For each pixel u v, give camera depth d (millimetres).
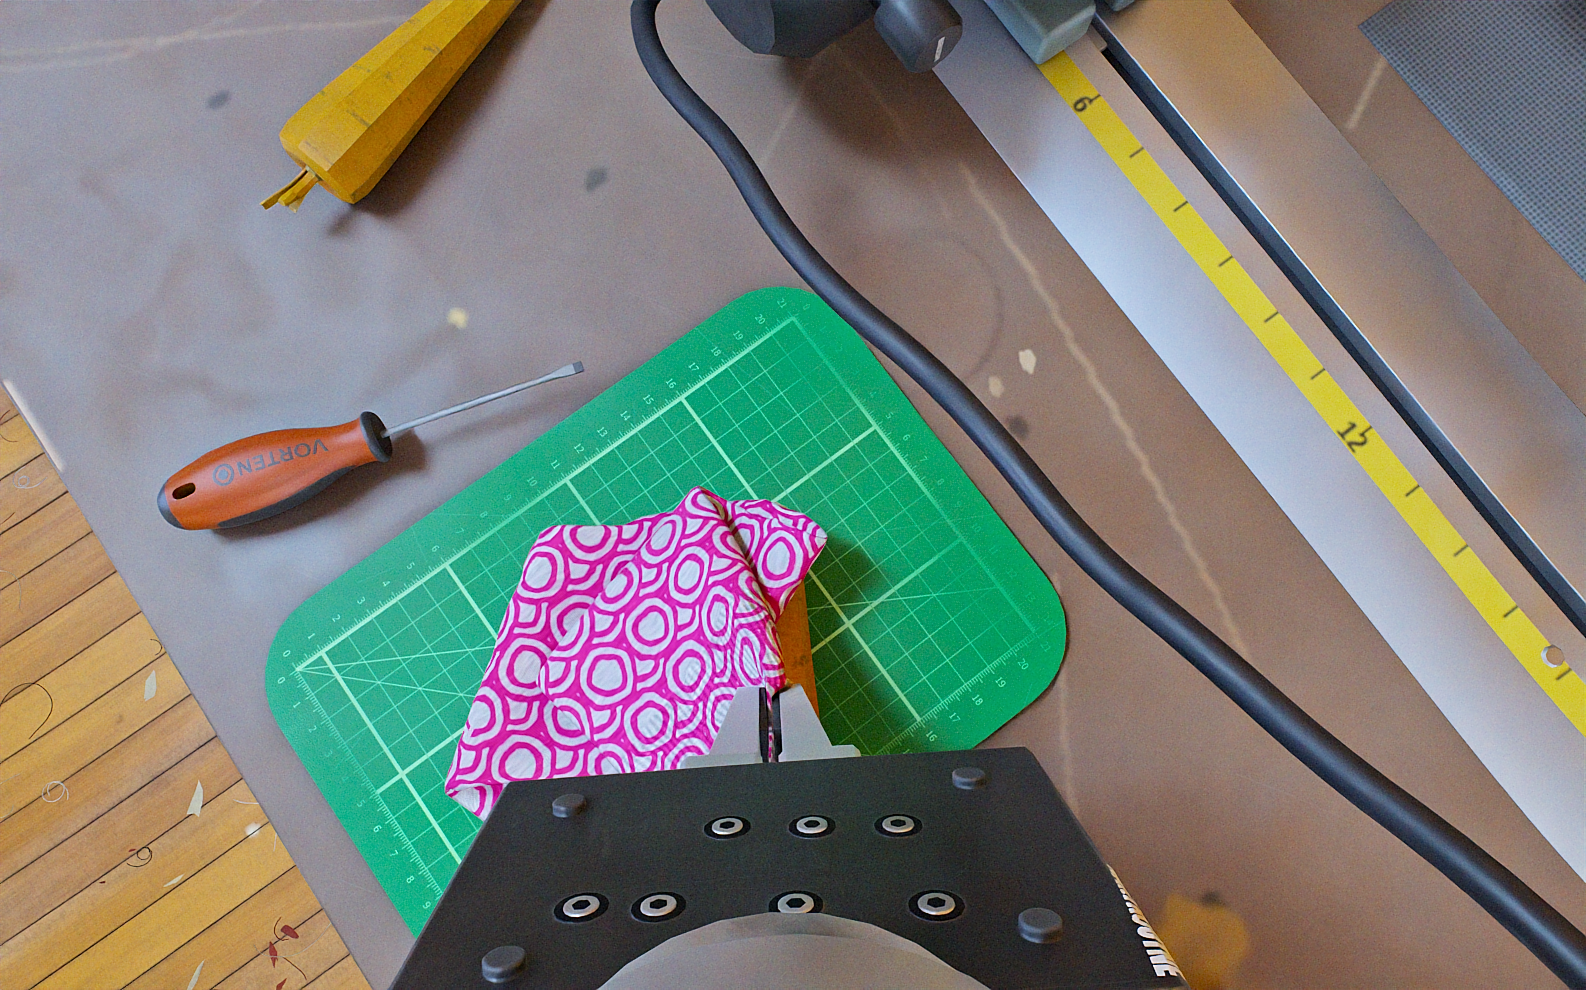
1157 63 383
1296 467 364
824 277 244
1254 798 350
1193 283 370
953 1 389
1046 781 194
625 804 194
